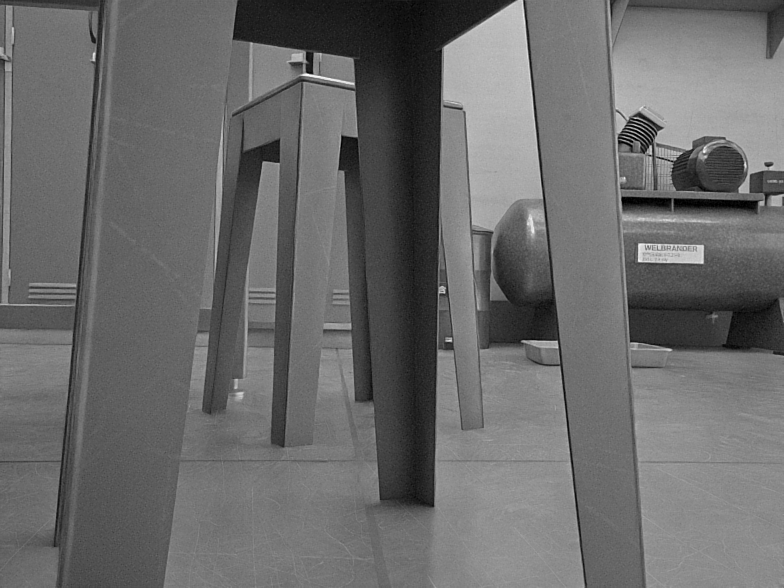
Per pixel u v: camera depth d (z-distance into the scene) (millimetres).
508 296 2639
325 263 931
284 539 565
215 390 1151
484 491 714
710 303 2619
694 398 1413
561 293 406
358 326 1275
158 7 331
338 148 948
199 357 2010
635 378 1731
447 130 1040
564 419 1137
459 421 1097
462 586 483
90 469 311
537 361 2050
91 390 313
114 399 316
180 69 333
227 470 774
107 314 317
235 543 555
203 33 338
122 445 316
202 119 336
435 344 641
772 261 2544
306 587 476
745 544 582
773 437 1035
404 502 670
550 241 405
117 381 317
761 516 658
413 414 684
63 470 538
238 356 1296
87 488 311
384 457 675
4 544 547
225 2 343
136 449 319
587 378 410
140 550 317
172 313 327
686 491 734
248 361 1927
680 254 2511
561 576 505
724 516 654
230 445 897
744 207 2650
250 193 1158
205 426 1016
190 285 330
